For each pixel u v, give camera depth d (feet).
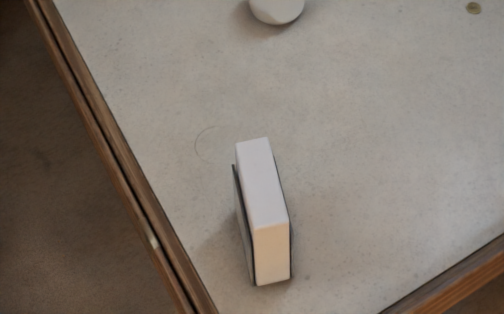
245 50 4.170
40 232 6.615
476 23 4.219
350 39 4.185
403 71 4.041
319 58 4.116
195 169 3.742
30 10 4.574
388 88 3.980
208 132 3.866
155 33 4.272
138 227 3.685
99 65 4.155
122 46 4.227
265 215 3.111
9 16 8.154
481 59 4.068
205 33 4.255
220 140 3.835
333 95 3.968
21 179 6.940
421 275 3.372
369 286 3.353
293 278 3.391
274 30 4.246
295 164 3.735
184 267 3.445
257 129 3.864
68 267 6.412
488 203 3.564
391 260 3.420
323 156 3.755
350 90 3.982
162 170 3.747
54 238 6.576
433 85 3.980
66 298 6.250
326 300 3.325
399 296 3.320
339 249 3.463
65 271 6.391
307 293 3.347
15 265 6.440
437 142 3.774
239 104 3.960
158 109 3.963
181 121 3.913
